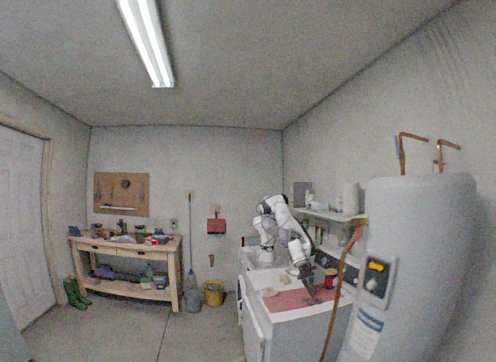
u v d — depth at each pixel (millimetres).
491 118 326
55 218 1654
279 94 1792
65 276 1637
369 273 533
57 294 1409
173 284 2031
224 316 2008
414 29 637
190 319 1887
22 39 506
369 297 517
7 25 313
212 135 2802
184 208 2663
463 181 334
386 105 1029
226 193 2773
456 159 557
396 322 389
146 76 1396
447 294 304
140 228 2188
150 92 1686
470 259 402
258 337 863
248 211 2804
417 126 801
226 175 2792
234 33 983
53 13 484
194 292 2231
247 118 2500
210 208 2721
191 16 824
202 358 1257
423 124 756
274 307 908
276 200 1383
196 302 2059
